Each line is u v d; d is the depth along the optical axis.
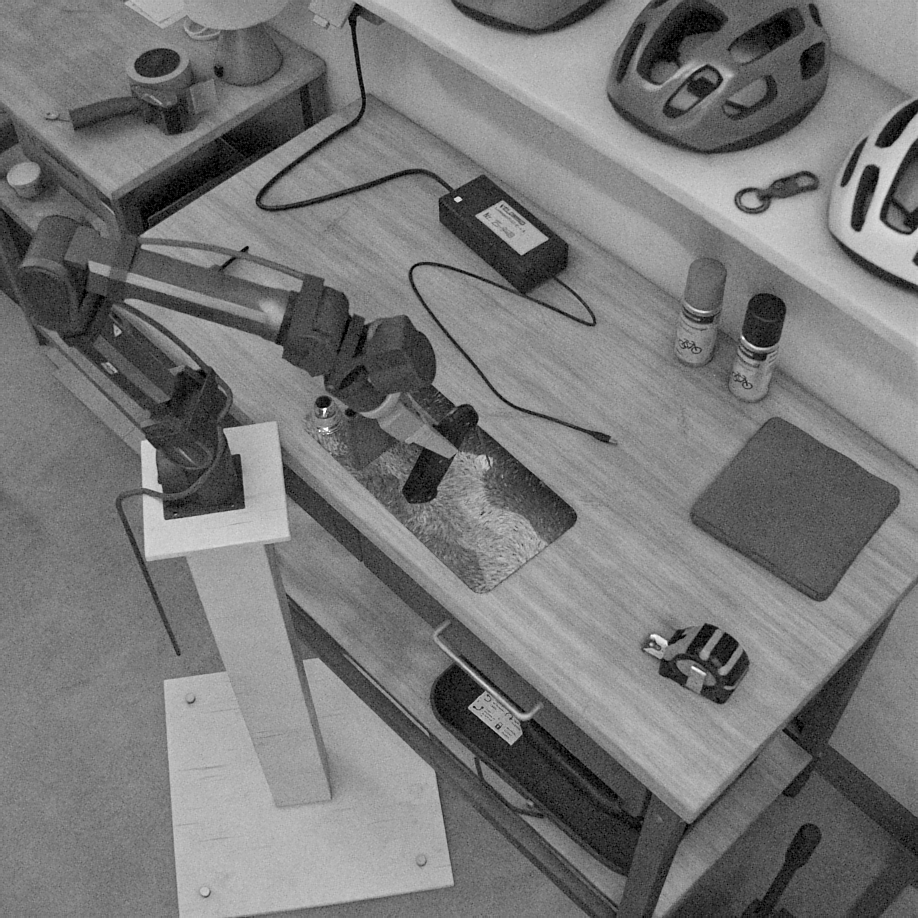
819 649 1.525
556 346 1.797
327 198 1.971
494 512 1.645
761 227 1.219
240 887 2.284
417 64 1.984
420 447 1.705
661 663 1.493
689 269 1.655
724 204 1.237
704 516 1.621
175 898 2.287
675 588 1.579
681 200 1.260
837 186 1.198
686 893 2.263
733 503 1.630
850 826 2.317
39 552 2.709
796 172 1.260
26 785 2.416
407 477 1.679
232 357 1.806
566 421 1.725
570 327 1.815
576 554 1.610
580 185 1.866
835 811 2.335
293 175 2.009
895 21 1.283
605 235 1.895
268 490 1.637
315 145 2.036
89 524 2.745
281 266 1.347
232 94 2.128
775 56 1.228
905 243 1.122
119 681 2.536
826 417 1.715
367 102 2.102
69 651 2.576
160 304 1.336
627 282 1.860
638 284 1.857
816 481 1.644
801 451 1.671
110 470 2.822
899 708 2.042
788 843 2.305
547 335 1.808
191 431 1.485
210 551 1.600
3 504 2.781
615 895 2.067
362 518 1.651
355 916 2.262
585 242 1.907
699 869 2.085
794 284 1.651
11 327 3.069
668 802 1.455
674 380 1.757
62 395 2.945
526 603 1.575
